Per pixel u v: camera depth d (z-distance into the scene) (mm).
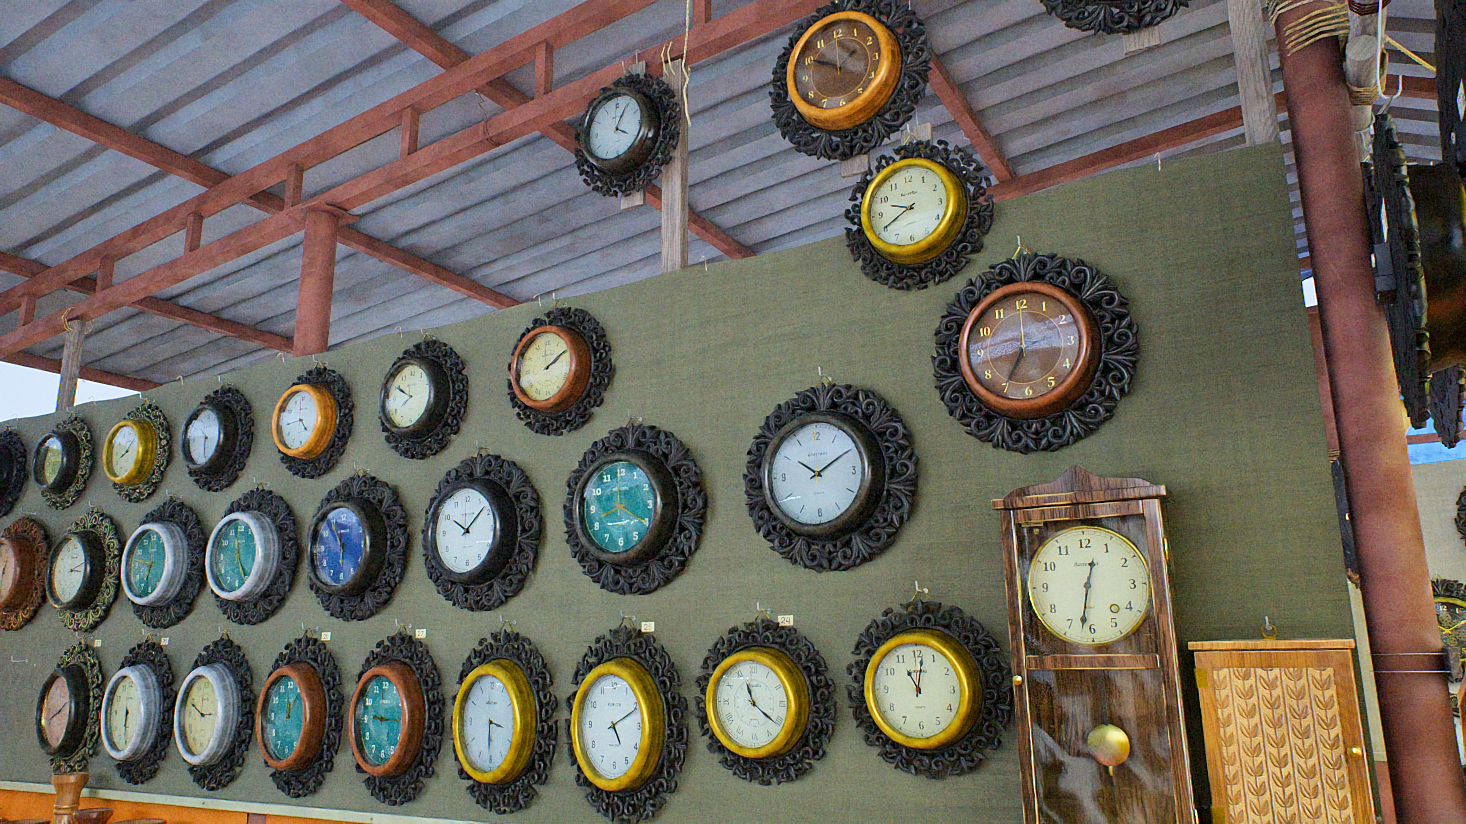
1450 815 1397
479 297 4221
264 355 4745
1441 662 1453
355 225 3691
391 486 2531
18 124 2968
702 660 2006
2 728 3153
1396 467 1512
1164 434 1671
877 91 1990
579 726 2034
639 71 2405
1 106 2829
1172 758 1475
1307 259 4657
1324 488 1544
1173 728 1481
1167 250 1728
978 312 1779
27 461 3401
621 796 2032
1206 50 3132
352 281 4085
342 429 2624
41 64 2680
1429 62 3124
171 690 2749
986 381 1775
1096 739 1596
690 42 2372
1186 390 1669
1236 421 1623
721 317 2148
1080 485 1625
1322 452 1555
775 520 1966
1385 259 1148
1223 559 1592
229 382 2941
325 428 2612
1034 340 1745
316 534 2525
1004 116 3382
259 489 2778
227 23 2613
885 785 1779
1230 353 1648
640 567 2086
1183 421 1661
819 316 2033
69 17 2573
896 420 1869
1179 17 2961
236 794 2578
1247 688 1470
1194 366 1670
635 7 2535
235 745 2586
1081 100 3334
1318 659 1436
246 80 2850
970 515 1802
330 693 2443
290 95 2906
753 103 3173
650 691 1985
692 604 2042
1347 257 1594
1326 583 1518
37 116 2805
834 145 2064
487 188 3498
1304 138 1669
